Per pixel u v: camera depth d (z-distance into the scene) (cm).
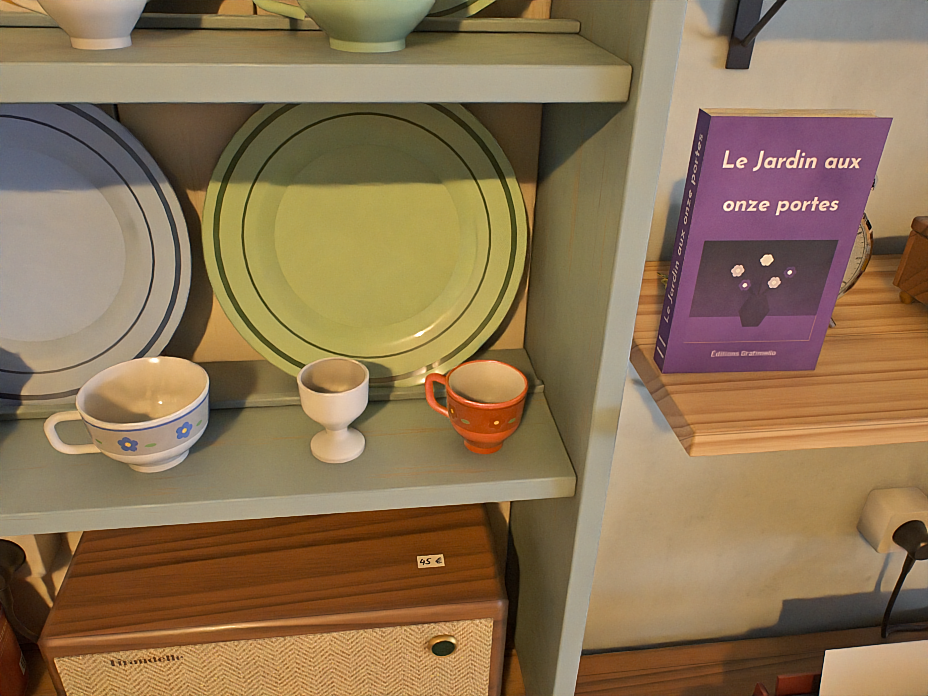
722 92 63.3
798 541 93.0
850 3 61.0
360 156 58.2
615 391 49.3
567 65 39.6
